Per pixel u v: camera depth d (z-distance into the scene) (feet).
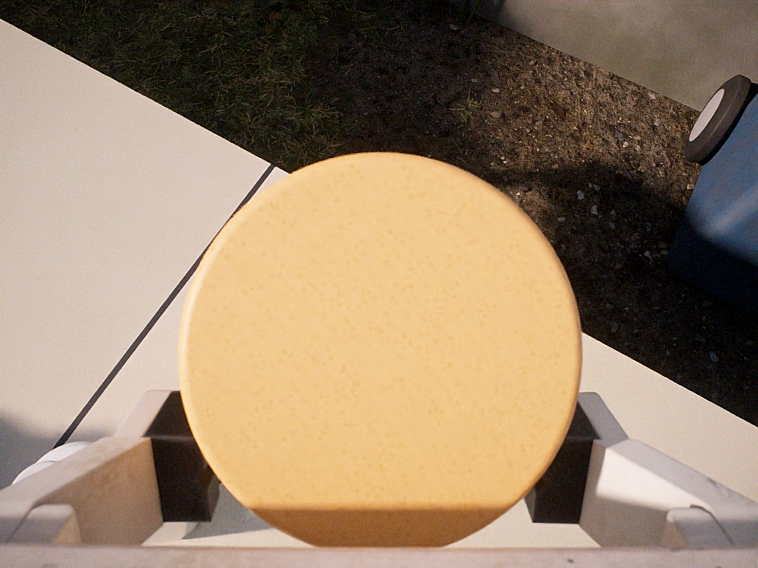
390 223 0.275
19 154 1.566
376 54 4.652
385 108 4.457
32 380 1.342
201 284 0.272
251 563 0.195
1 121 1.605
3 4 4.753
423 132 4.385
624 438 0.309
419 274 0.275
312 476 0.274
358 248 0.274
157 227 1.496
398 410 0.275
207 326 0.272
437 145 4.345
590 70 4.654
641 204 4.206
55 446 1.289
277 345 0.273
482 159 4.310
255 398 0.273
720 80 4.215
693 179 4.299
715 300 3.943
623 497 0.295
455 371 0.276
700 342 3.829
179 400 0.342
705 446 1.328
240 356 0.272
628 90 4.590
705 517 0.248
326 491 0.274
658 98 4.570
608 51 4.502
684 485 0.269
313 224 0.274
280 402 0.273
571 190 4.233
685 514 0.250
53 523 0.242
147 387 1.344
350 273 0.274
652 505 0.280
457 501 0.276
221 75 4.533
